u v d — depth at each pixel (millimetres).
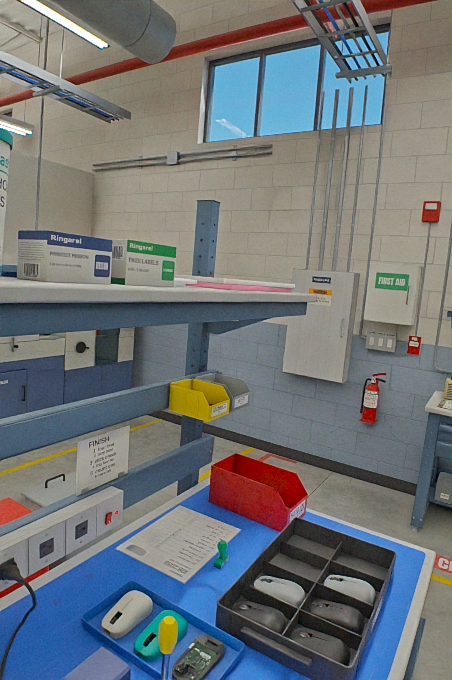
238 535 1205
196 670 737
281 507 1229
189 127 4321
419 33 3146
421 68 3161
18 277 620
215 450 4036
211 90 4284
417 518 2860
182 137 4375
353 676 743
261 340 4055
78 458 1005
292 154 3764
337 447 3731
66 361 3986
